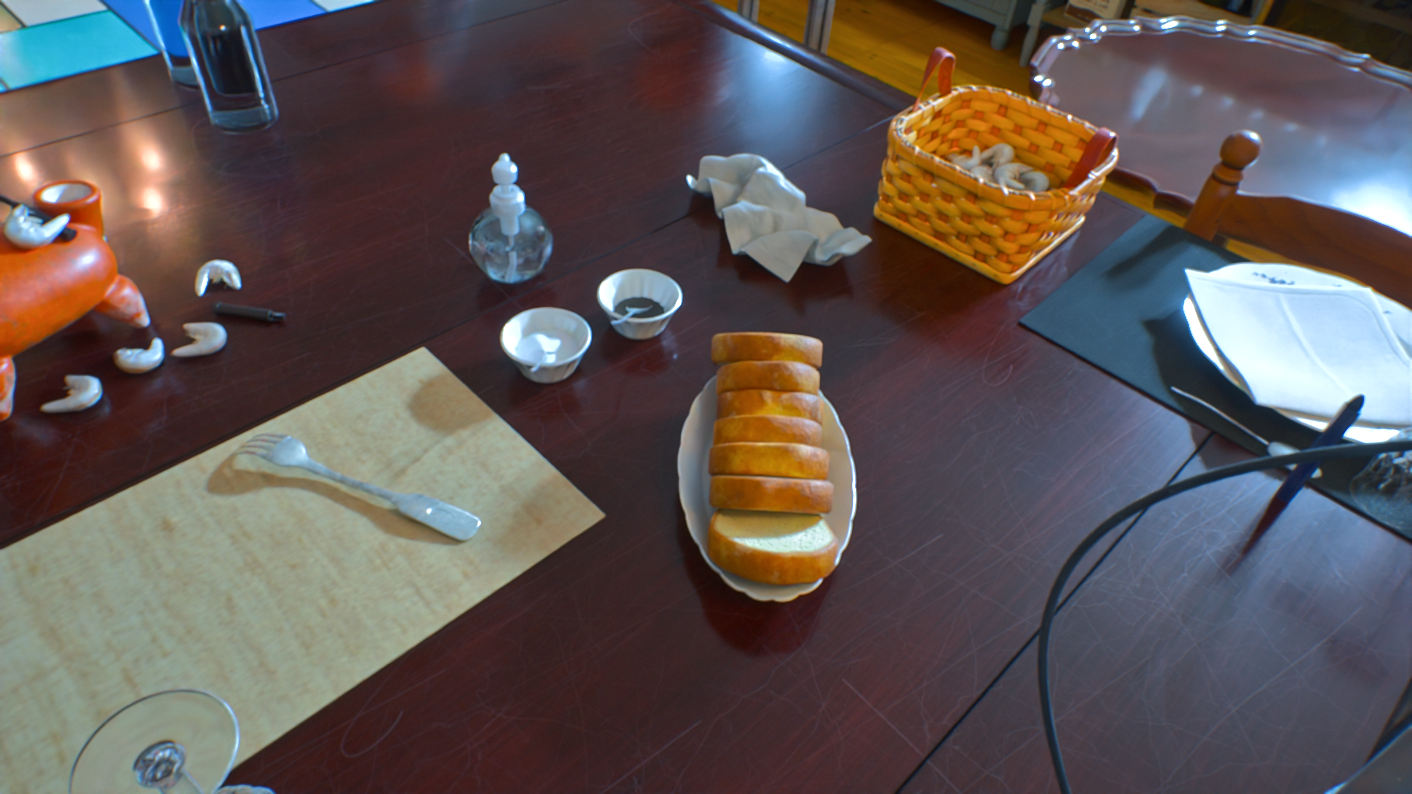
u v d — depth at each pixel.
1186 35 1.608
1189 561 0.722
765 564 0.620
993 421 0.820
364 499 0.706
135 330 0.825
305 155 1.054
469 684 0.606
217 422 0.754
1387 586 0.718
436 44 1.283
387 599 0.645
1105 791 0.584
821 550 0.629
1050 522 0.741
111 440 0.732
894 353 0.877
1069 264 1.006
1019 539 0.726
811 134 1.174
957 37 3.340
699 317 0.895
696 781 0.570
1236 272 0.974
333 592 0.646
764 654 0.637
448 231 0.968
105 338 0.815
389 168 1.047
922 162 0.942
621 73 1.260
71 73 1.146
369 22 1.318
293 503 0.699
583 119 1.160
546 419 0.783
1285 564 0.727
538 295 0.902
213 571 0.651
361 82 1.188
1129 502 0.762
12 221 0.726
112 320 0.833
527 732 0.585
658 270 0.945
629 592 0.665
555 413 0.789
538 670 0.616
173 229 0.936
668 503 0.727
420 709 0.591
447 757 0.570
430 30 1.314
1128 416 0.837
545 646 0.630
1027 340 0.906
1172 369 0.886
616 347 0.855
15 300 0.712
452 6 1.379
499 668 0.615
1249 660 0.661
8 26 1.224
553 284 0.916
